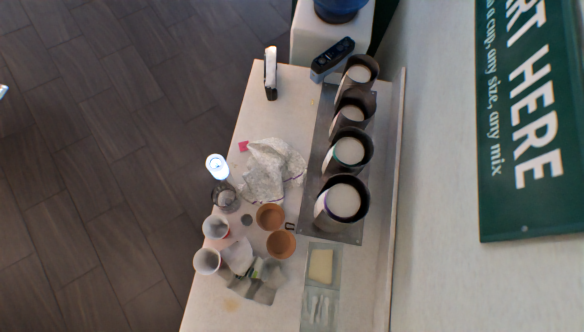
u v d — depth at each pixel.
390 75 1.229
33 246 1.761
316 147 1.011
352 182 0.812
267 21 2.365
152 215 1.832
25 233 1.785
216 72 2.194
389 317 0.773
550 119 0.374
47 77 2.155
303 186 0.968
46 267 1.723
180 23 2.345
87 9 2.372
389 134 1.019
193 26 2.337
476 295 0.461
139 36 2.295
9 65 2.181
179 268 1.730
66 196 1.864
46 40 2.263
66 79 2.152
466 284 0.489
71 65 2.194
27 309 1.650
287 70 1.121
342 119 0.844
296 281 0.871
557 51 0.387
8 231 1.788
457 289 0.511
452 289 0.525
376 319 0.810
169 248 1.768
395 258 0.808
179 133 2.023
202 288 0.860
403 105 0.987
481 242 0.457
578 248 0.323
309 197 0.952
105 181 1.901
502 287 0.413
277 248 0.894
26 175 1.906
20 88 2.119
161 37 2.295
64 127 2.024
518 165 0.410
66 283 1.695
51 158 1.947
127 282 1.700
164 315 1.646
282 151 0.953
